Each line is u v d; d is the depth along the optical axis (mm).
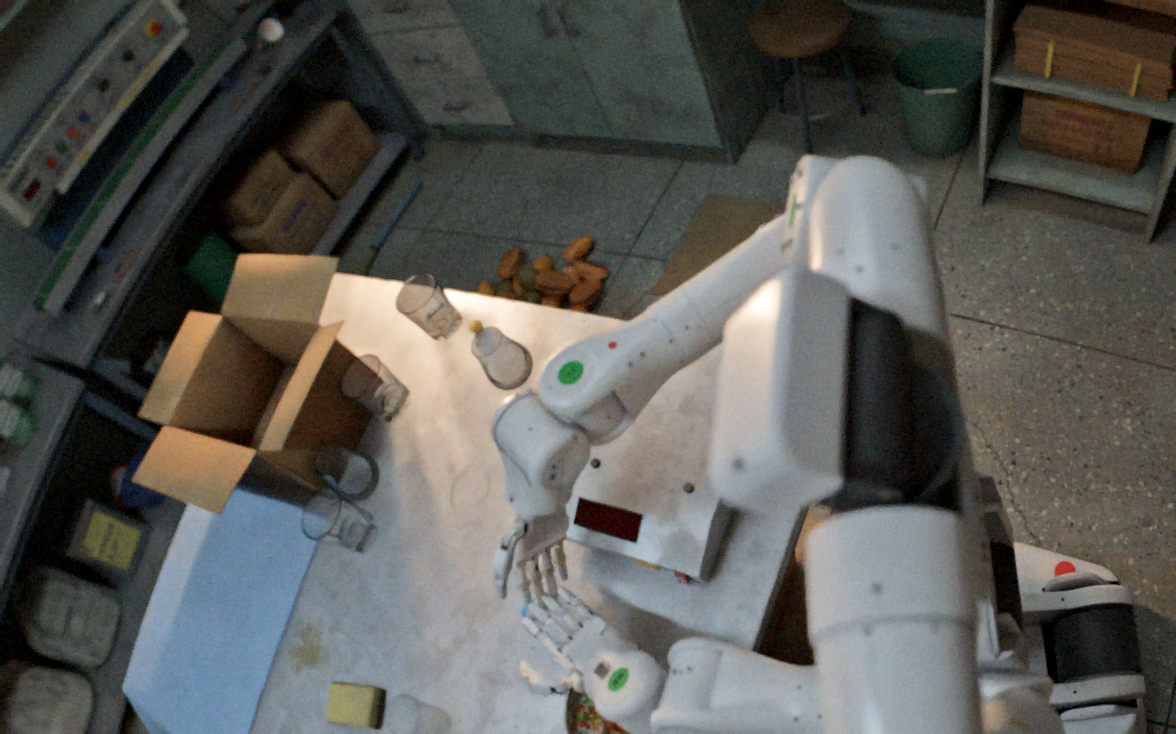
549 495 736
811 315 382
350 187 2123
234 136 1512
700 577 914
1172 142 1833
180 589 936
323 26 1632
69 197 1212
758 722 669
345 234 2222
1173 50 1583
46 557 1495
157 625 908
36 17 918
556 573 953
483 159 2303
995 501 849
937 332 474
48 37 986
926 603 401
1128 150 1958
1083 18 1618
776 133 2283
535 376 1052
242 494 992
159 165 1454
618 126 2113
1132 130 1885
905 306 462
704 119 2025
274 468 886
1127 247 2120
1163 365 1990
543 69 1901
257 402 1021
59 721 1367
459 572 953
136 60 1179
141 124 1369
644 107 2013
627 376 726
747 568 956
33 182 1010
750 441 362
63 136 1050
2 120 953
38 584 1307
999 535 850
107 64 1092
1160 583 1796
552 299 2013
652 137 2141
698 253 2105
